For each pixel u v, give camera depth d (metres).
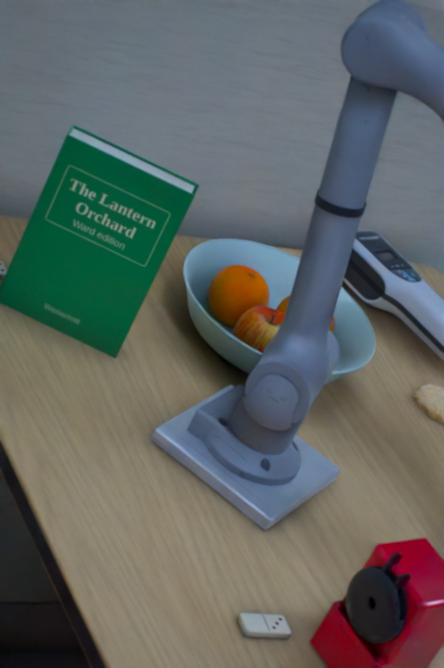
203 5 2.111
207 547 1.845
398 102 2.323
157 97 2.171
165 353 2.081
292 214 2.377
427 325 2.282
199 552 1.834
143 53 2.122
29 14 2.026
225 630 1.759
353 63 1.734
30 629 2.700
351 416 2.136
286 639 1.785
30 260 1.993
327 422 2.106
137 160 1.941
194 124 2.219
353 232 1.834
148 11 2.086
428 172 2.423
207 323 2.071
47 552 1.757
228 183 2.300
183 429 1.955
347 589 1.750
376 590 1.717
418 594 1.701
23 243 1.985
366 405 2.167
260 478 1.931
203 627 1.750
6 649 2.708
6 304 2.024
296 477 1.971
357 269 2.338
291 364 1.868
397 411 2.184
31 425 1.882
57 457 1.859
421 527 2.021
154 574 1.781
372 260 2.323
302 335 1.879
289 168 2.324
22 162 2.155
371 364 2.242
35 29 2.042
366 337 2.174
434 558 1.754
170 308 2.156
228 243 2.204
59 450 1.869
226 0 2.119
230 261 2.212
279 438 1.932
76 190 1.946
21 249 1.989
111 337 2.021
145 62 2.131
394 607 1.703
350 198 1.808
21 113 2.109
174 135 2.218
